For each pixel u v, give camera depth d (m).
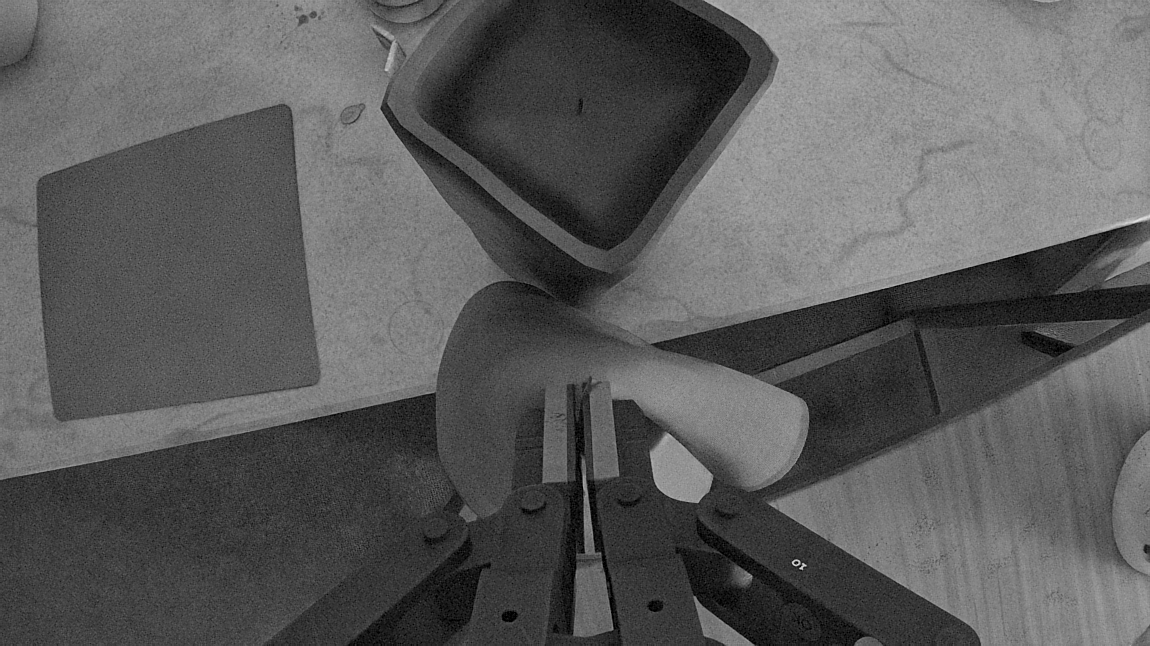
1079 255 1.094
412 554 0.122
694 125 0.216
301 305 0.521
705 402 0.186
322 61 0.530
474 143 0.218
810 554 0.111
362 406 0.524
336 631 0.106
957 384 1.342
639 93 0.227
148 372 0.517
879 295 1.345
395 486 1.319
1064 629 0.486
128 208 0.521
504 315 0.298
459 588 0.126
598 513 0.131
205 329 0.519
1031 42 0.541
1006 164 0.535
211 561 1.307
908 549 0.487
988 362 1.344
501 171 0.215
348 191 0.526
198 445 1.315
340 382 0.521
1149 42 0.544
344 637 0.105
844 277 0.529
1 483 1.302
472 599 0.128
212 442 1.316
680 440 0.191
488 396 0.227
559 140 0.226
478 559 0.126
